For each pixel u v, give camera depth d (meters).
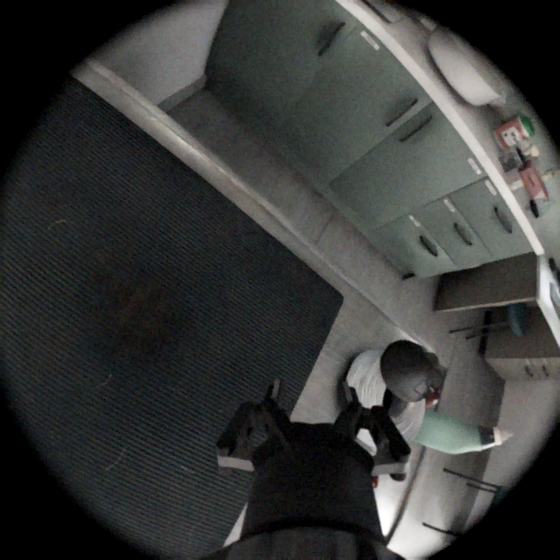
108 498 0.270
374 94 1.014
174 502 0.304
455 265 1.527
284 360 0.413
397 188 1.323
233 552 0.087
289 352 0.420
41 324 0.276
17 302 0.266
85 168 0.326
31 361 0.263
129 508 0.278
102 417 0.289
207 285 0.379
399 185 1.304
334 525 0.104
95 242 0.320
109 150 0.345
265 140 1.549
